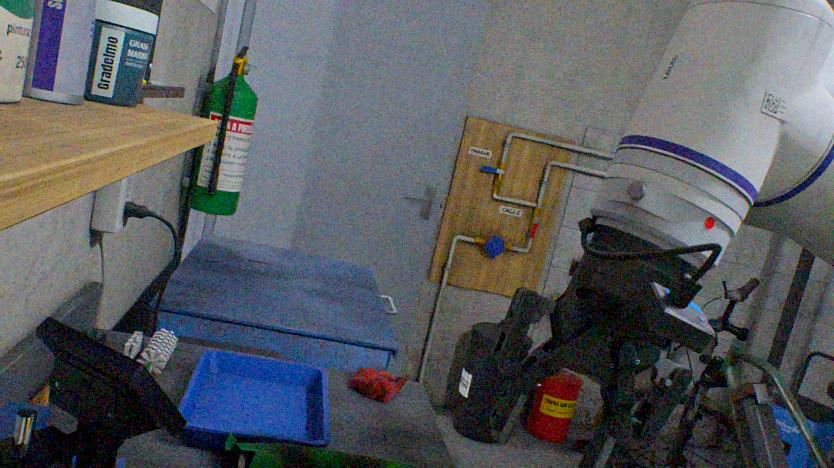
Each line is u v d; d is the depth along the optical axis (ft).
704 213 1.557
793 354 12.659
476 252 11.532
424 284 11.567
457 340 11.819
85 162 0.915
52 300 3.415
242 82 6.457
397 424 3.738
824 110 1.627
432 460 3.427
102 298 4.420
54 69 1.525
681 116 1.578
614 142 11.510
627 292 1.586
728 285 12.244
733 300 8.315
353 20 10.031
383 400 3.969
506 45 11.026
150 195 5.260
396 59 10.230
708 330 1.376
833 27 1.600
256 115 10.065
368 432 3.567
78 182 0.903
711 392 12.587
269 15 9.838
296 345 4.791
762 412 7.555
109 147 1.038
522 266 11.678
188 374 3.759
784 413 11.361
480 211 11.415
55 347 2.060
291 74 10.035
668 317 1.368
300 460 2.898
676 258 1.588
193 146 1.799
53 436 1.970
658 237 1.578
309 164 10.315
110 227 3.802
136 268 5.296
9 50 1.247
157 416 2.005
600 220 1.687
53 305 3.447
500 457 10.574
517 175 11.384
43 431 1.983
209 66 6.836
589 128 11.414
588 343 1.635
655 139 1.599
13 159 0.764
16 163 0.745
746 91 1.547
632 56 11.314
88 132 1.155
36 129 1.046
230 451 2.934
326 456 2.930
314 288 5.874
